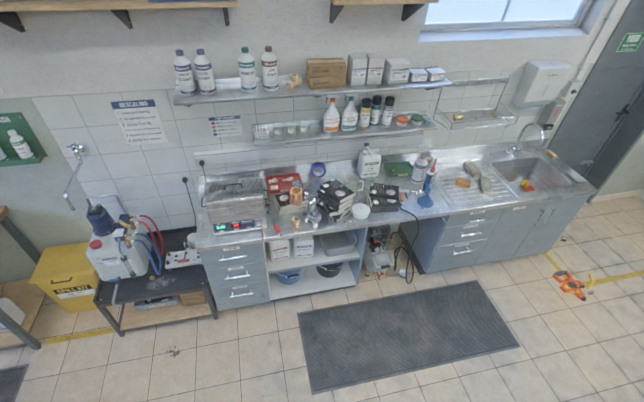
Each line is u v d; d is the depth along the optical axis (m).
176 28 1.816
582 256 3.279
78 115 1.996
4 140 1.995
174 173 2.402
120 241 2.217
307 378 2.382
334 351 2.522
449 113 2.549
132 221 2.272
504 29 2.342
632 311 2.861
